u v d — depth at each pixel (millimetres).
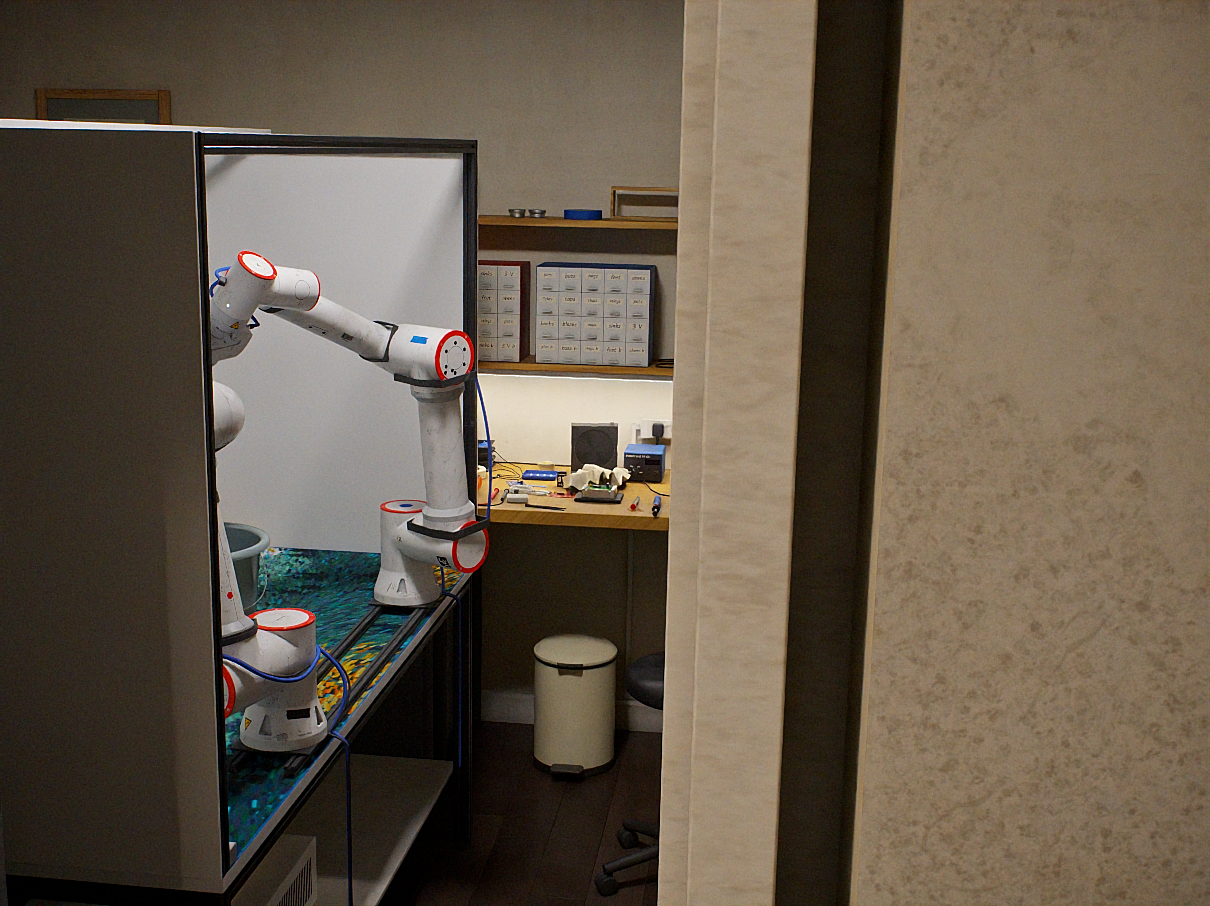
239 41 4378
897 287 445
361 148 2589
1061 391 445
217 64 4401
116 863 2105
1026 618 461
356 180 3575
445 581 3532
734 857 489
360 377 3675
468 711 3766
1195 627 455
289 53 4367
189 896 2118
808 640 581
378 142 2692
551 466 4417
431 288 3604
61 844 2111
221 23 4374
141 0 4389
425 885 3664
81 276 1931
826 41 534
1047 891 478
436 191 3553
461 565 3162
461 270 3584
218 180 3622
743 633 473
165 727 2050
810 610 578
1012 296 441
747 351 454
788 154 441
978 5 425
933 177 437
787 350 453
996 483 453
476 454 3666
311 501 3761
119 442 1971
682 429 496
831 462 565
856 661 539
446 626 4089
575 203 4354
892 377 450
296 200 3605
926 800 477
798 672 584
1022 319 442
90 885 2137
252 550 2799
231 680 2305
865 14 530
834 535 571
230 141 2012
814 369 559
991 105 431
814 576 575
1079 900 478
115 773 2075
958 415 450
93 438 1975
